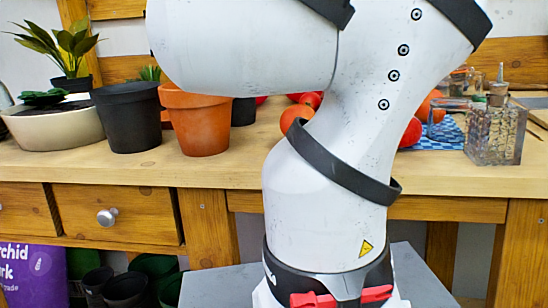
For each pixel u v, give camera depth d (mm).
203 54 243
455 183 514
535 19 1009
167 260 1304
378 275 311
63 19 1170
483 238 1242
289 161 297
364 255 306
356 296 290
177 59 247
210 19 234
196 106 595
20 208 733
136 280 1148
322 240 294
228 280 516
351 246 298
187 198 649
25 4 1305
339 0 233
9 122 715
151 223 678
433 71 271
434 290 472
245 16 233
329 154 275
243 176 578
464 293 1323
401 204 572
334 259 299
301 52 248
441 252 1211
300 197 287
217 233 660
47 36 954
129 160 655
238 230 1431
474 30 264
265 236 360
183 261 1538
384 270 318
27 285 1327
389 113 266
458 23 255
